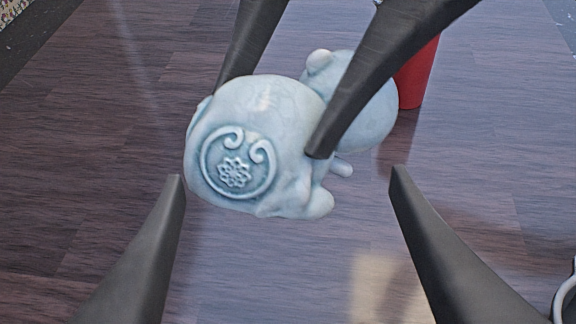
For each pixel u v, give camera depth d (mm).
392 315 409
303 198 127
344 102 117
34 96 658
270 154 116
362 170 534
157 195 518
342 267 445
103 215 500
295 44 730
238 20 140
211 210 500
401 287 428
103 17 817
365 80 115
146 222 101
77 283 441
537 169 525
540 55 687
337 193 511
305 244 465
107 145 579
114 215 499
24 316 418
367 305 416
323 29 759
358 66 115
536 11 782
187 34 764
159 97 645
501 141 560
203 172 120
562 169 524
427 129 579
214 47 732
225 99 120
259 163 116
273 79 124
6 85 684
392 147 559
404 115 600
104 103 640
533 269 435
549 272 432
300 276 440
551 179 514
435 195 504
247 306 420
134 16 815
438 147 556
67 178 541
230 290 432
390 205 496
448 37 730
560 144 552
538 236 461
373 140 147
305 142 124
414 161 541
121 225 489
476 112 599
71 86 672
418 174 526
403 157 546
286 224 483
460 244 93
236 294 429
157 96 647
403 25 110
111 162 557
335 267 445
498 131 572
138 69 696
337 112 117
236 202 126
